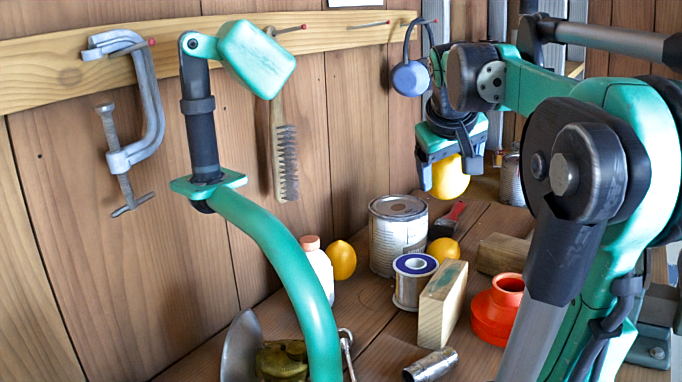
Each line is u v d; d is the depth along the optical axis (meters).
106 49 0.429
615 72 1.474
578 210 0.106
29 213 0.429
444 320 0.625
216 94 0.632
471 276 0.829
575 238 0.112
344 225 0.984
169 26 0.521
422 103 1.217
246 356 0.504
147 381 0.593
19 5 0.380
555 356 0.196
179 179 0.447
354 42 0.866
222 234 0.685
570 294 0.123
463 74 0.316
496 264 0.804
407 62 0.953
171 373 0.607
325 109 0.860
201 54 0.393
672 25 1.312
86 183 0.485
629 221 0.131
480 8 1.534
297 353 0.498
